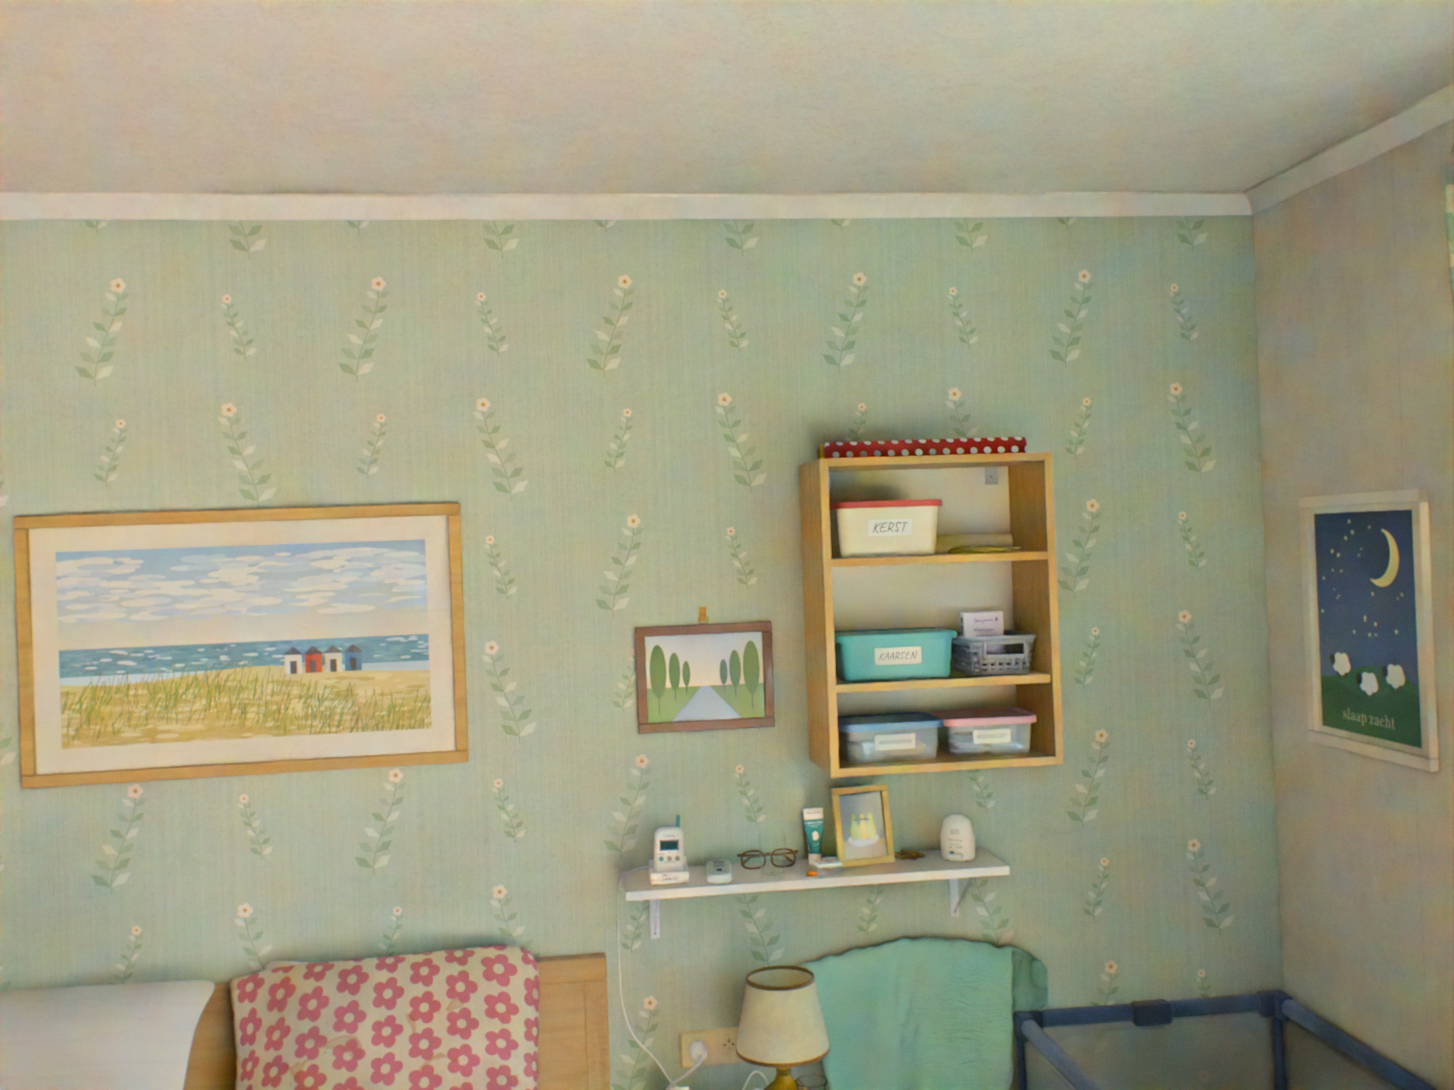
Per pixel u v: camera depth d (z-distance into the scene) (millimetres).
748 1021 2830
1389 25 2161
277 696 2928
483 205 2984
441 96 2321
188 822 2912
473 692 2992
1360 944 2914
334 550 2946
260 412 2939
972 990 3056
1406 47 2265
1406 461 2697
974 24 2081
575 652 3021
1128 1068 3154
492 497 3001
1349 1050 2877
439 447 2987
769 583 3080
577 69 2212
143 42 2042
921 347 3131
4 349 2873
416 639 2967
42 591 2869
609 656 3031
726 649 3057
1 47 2048
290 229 2951
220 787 2921
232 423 2931
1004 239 3159
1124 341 3195
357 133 2509
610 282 3040
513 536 3006
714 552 3064
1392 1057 2820
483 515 2998
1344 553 2898
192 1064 2866
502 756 2998
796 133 2601
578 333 3029
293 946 2937
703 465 3063
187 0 1895
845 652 2911
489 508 3000
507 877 2997
